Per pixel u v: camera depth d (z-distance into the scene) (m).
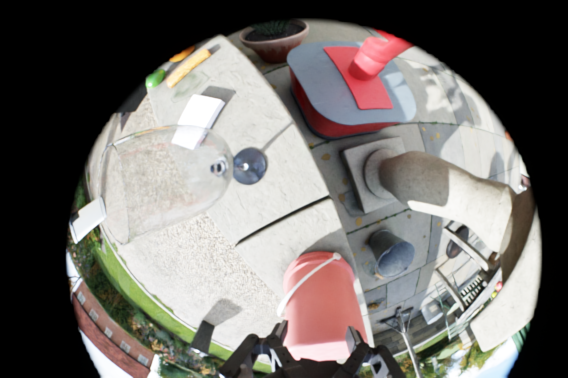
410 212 0.793
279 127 0.162
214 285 1.069
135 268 0.982
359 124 0.312
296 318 0.203
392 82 0.156
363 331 0.181
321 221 0.268
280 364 0.076
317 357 0.208
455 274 1.281
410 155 0.291
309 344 0.159
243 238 0.313
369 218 0.835
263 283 1.039
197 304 1.304
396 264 0.845
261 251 0.307
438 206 0.252
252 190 0.227
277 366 0.090
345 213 0.818
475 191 0.117
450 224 0.819
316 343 0.157
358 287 0.391
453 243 0.884
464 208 0.164
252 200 0.239
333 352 0.188
